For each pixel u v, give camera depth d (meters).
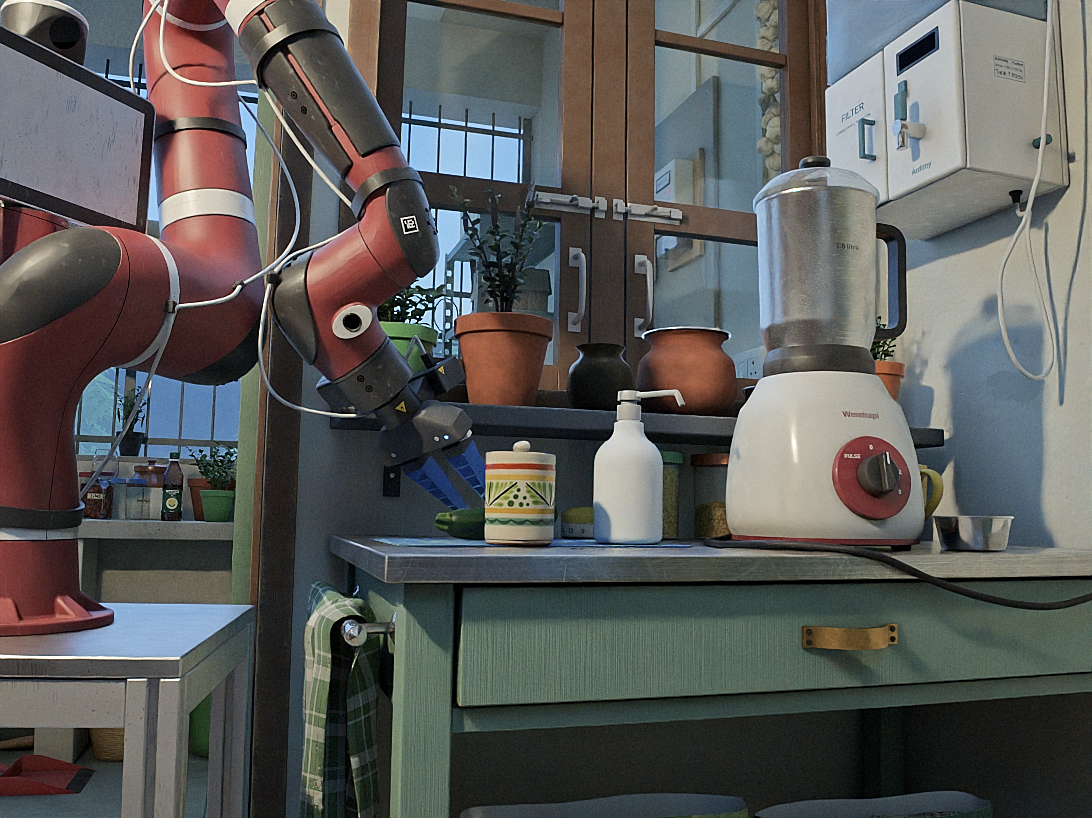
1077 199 1.249
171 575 3.170
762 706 0.899
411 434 1.076
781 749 1.492
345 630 0.828
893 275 1.165
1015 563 0.978
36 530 0.842
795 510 1.006
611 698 0.840
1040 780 1.257
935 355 1.507
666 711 0.869
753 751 1.476
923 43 1.277
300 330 0.991
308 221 1.330
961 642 0.962
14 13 0.891
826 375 1.055
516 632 0.819
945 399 1.480
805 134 1.732
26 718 0.690
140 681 0.704
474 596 0.810
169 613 0.991
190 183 1.023
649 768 1.421
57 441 0.859
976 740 1.375
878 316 1.535
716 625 0.878
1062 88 1.271
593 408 1.293
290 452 1.294
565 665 0.830
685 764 1.439
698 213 1.647
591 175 1.596
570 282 1.560
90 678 0.707
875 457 0.991
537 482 0.984
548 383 1.533
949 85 1.226
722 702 0.887
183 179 1.025
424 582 0.788
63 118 0.920
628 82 1.629
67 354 0.836
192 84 0.998
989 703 1.356
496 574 0.806
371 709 0.908
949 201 1.339
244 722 1.048
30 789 2.474
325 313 0.988
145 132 1.018
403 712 0.791
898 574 0.931
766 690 0.888
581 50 1.606
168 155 1.036
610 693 0.840
